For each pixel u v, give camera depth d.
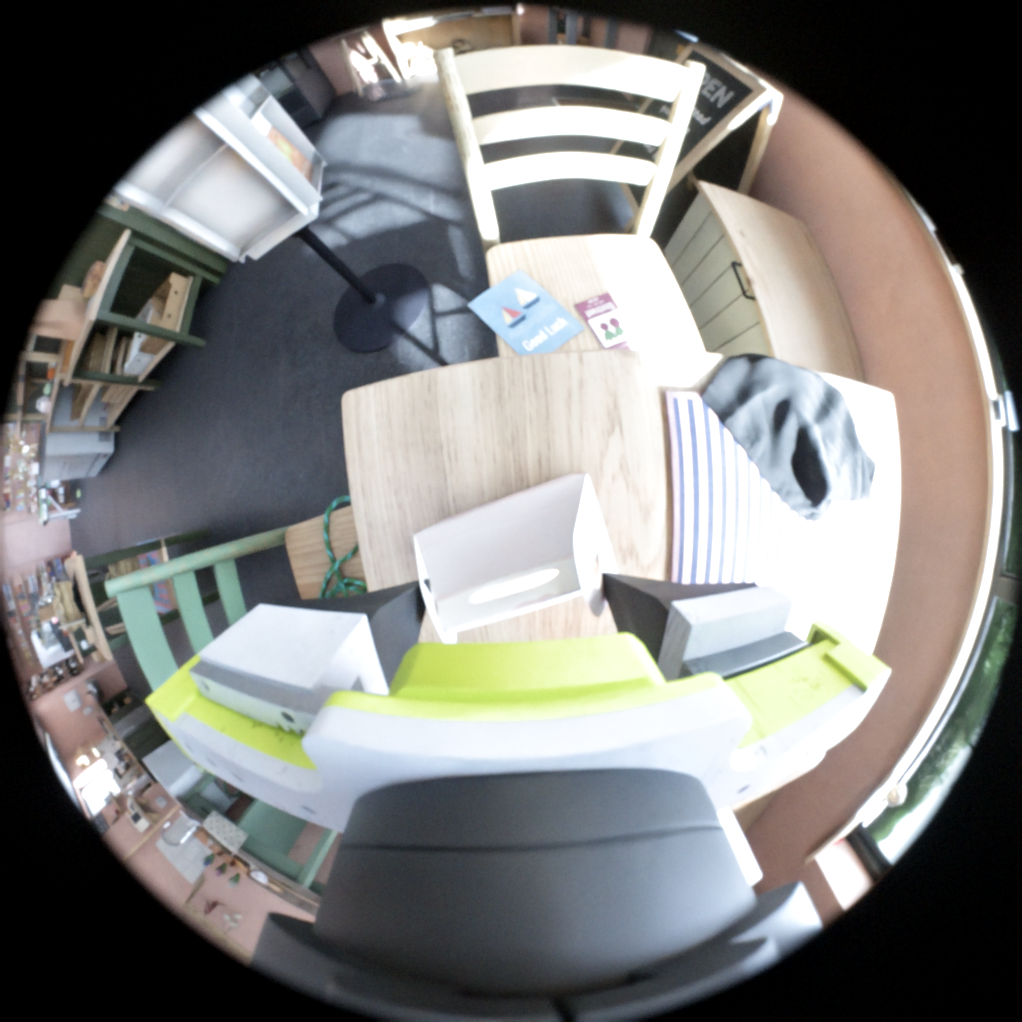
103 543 1.352
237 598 0.445
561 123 0.180
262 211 0.247
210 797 0.747
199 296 0.898
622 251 0.429
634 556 0.229
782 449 0.196
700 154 0.300
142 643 0.214
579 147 0.684
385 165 0.747
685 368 0.203
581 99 0.551
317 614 0.066
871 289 0.235
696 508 0.216
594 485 0.223
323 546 0.559
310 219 0.339
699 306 0.674
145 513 1.156
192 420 1.017
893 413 0.171
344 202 0.799
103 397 0.683
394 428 0.227
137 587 0.225
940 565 0.202
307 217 0.329
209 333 0.937
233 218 0.216
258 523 1.058
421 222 0.822
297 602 0.076
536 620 0.242
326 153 0.703
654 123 0.144
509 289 0.459
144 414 1.047
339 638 0.057
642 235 0.421
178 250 0.473
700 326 0.709
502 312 0.467
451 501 0.232
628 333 0.457
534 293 0.457
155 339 0.655
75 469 0.768
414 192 0.789
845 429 0.178
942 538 0.199
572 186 0.750
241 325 0.925
